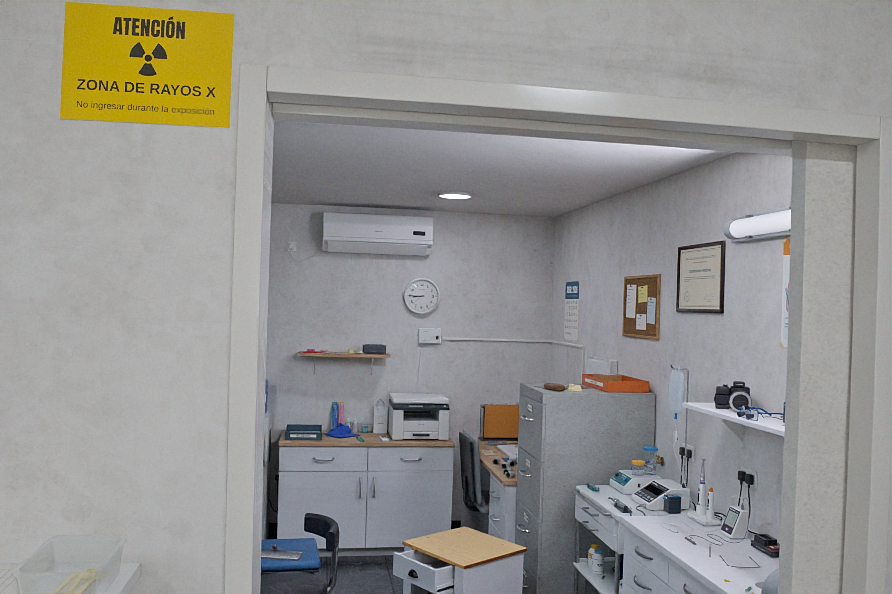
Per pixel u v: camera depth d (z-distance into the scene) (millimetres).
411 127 1150
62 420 936
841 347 1171
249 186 966
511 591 3621
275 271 5523
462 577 3410
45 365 932
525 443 4184
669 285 3885
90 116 938
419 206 5484
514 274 5811
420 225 5496
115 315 946
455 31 1015
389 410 5496
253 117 967
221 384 967
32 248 930
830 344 1168
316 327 5571
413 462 5195
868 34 1116
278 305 5527
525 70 1031
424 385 5700
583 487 3775
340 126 3033
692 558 2660
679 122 1064
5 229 924
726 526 2942
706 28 1073
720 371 3357
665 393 3890
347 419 5489
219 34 963
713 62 1075
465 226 5749
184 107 957
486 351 5776
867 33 1116
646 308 4134
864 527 1120
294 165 3948
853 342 1161
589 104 1039
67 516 936
